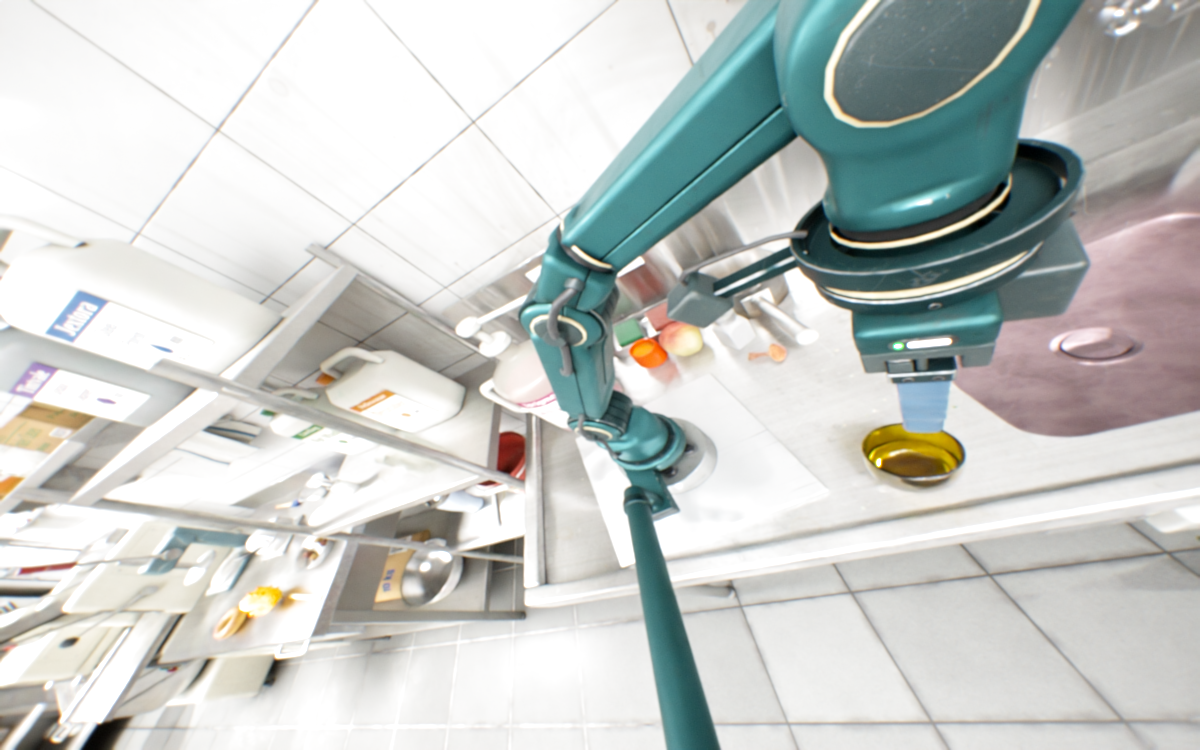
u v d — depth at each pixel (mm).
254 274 728
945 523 361
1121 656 722
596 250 185
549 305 226
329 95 512
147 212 617
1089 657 740
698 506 515
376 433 547
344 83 503
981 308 121
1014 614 823
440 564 1564
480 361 999
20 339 555
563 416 687
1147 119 530
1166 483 305
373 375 754
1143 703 681
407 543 1064
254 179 590
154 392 656
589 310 220
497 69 504
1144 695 685
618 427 421
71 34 445
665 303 817
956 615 867
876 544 379
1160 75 559
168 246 668
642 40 492
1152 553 777
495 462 721
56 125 514
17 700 2633
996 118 82
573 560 577
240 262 705
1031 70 73
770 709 934
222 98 505
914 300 126
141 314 492
